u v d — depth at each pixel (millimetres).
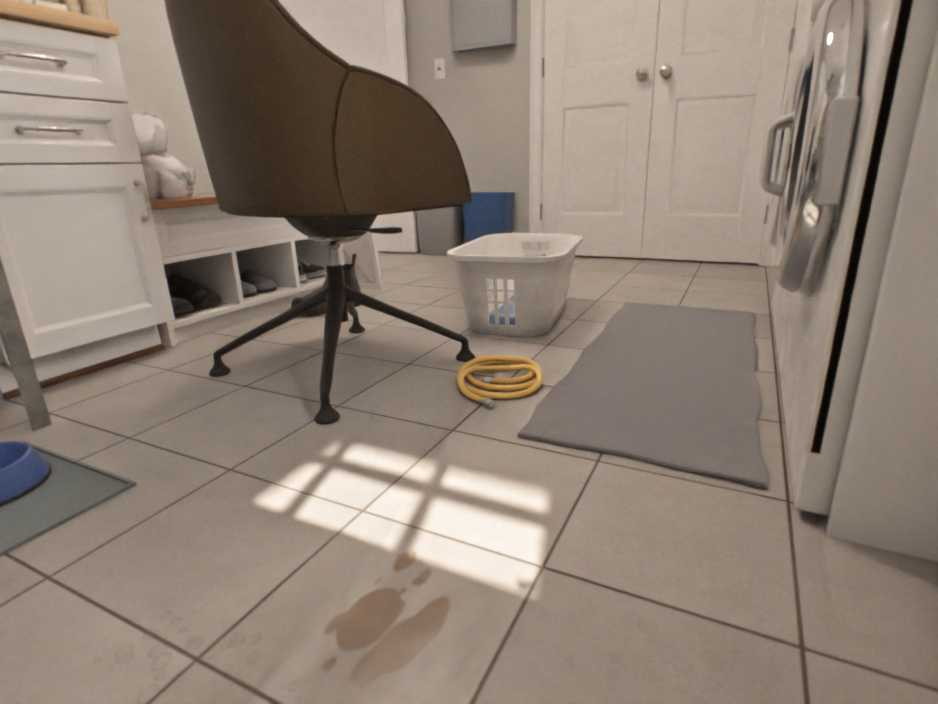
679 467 964
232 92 1078
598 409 1205
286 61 1019
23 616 688
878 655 599
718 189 2786
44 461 1017
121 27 1848
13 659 626
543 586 712
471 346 1673
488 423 1168
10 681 599
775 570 727
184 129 2095
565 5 2849
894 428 710
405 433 1134
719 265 2841
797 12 2424
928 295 652
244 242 1959
